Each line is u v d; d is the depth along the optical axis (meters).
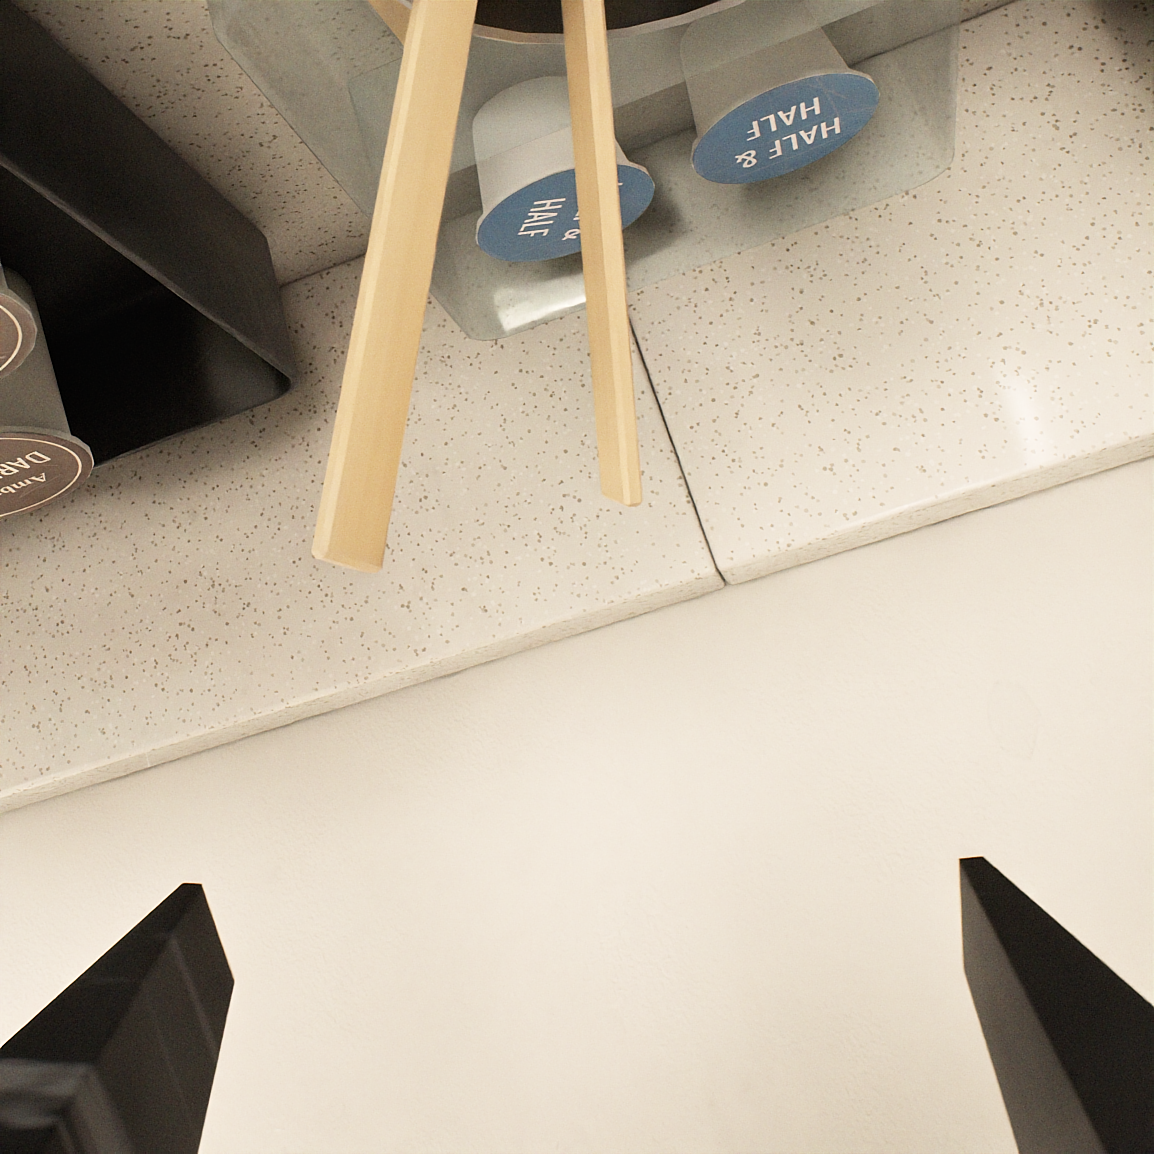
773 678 0.316
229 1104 0.326
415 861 0.329
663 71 0.317
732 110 0.278
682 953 0.304
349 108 0.302
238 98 0.289
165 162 0.287
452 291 0.347
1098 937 0.279
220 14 0.265
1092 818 0.286
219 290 0.289
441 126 0.125
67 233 0.312
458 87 0.127
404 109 0.123
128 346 0.343
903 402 0.302
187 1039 0.102
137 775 0.360
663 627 0.327
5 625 0.360
